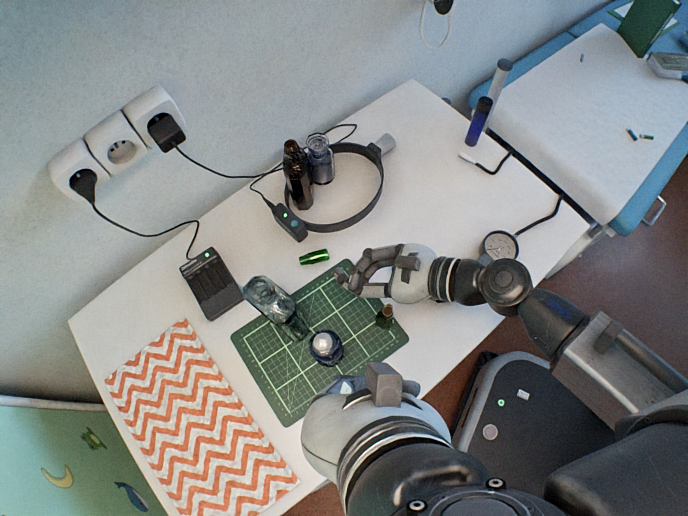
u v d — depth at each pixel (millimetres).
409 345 583
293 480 507
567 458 1014
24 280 522
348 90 756
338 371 569
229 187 737
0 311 520
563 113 1011
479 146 728
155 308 623
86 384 879
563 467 108
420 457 125
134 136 457
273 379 568
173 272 648
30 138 384
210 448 527
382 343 583
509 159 714
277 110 666
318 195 697
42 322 615
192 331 601
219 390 562
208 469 515
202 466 516
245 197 702
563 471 103
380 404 196
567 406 1077
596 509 83
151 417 546
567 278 1514
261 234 670
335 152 725
